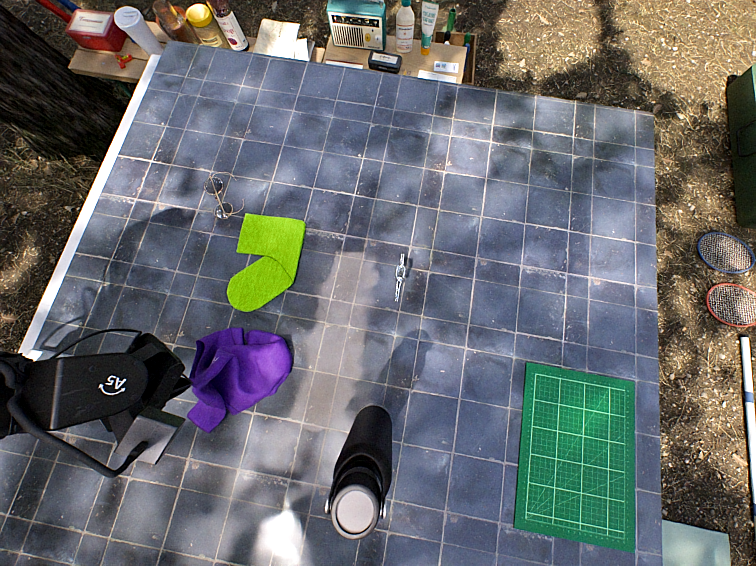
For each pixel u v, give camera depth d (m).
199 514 0.487
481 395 0.529
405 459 0.505
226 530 0.482
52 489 0.494
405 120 0.656
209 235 0.595
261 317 0.559
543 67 1.650
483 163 0.632
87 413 0.239
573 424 0.516
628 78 1.639
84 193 1.477
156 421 0.281
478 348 0.547
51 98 1.233
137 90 0.676
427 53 1.041
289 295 0.568
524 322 0.558
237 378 0.498
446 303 0.565
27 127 1.323
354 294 0.569
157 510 0.488
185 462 0.504
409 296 0.568
